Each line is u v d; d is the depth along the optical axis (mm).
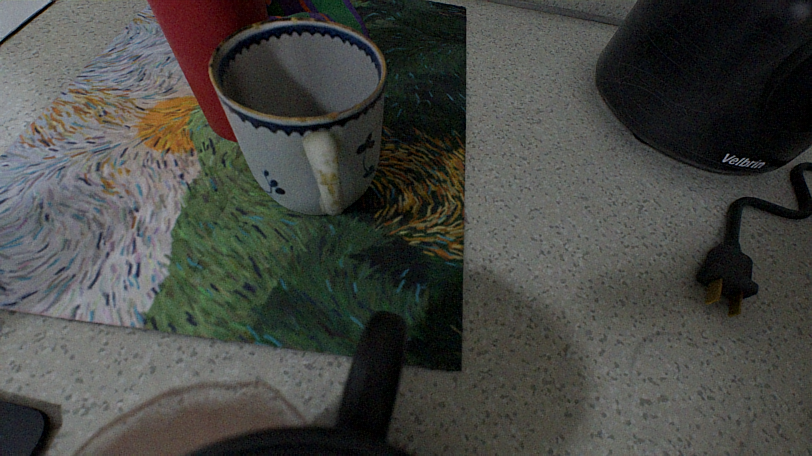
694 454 151
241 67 145
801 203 240
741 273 188
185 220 180
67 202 178
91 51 243
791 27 169
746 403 165
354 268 177
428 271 181
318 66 166
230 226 181
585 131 258
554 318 177
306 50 159
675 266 203
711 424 158
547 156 239
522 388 158
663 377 168
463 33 307
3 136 197
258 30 143
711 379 170
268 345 153
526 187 222
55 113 209
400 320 89
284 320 159
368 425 67
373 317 88
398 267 180
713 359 175
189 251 171
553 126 256
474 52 296
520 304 179
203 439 134
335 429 54
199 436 134
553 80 287
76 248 166
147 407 138
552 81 286
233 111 120
